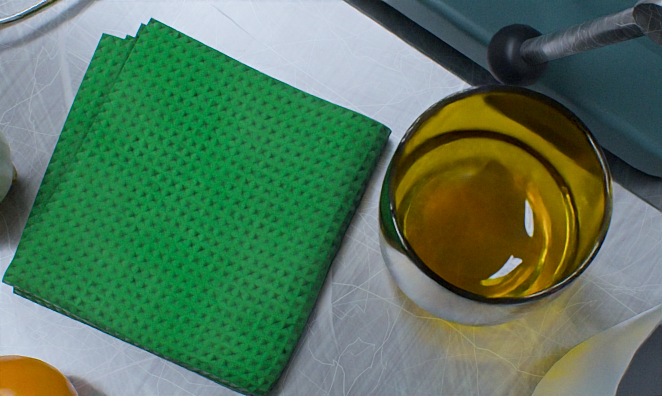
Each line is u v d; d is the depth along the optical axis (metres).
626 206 0.492
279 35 0.508
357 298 0.483
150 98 0.489
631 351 0.331
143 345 0.466
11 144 0.497
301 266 0.473
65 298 0.466
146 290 0.472
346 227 0.481
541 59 0.671
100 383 0.476
